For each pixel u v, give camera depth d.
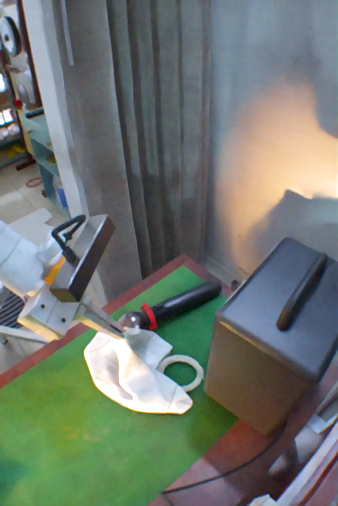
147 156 1.179
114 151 0.993
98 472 0.456
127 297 0.733
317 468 0.342
